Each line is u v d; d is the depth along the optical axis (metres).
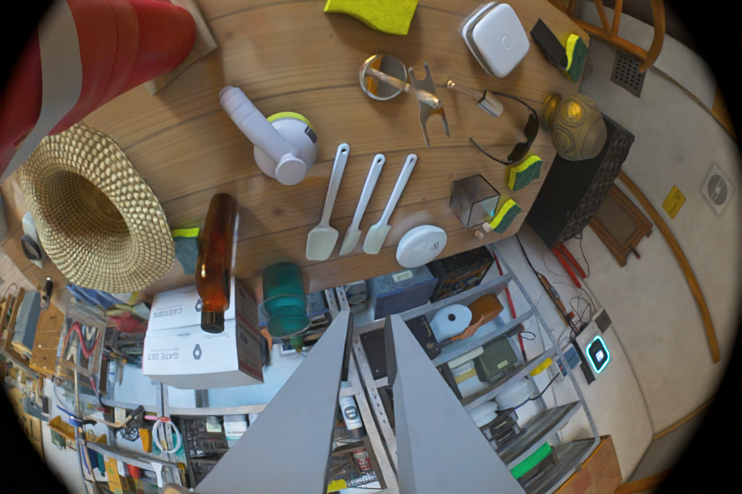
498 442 0.665
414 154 0.409
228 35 0.187
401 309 1.411
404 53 0.271
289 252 0.493
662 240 0.730
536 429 0.777
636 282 0.996
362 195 0.435
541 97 0.369
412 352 0.071
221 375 0.363
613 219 1.194
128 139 0.214
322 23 0.215
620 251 1.140
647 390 0.637
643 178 0.838
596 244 1.421
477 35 0.234
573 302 1.469
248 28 0.190
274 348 1.342
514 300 1.546
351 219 0.480
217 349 0.373
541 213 1.439
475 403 0.787
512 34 0.231
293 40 0.222
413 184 0.461
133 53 0.072
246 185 0.353
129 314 0.432
